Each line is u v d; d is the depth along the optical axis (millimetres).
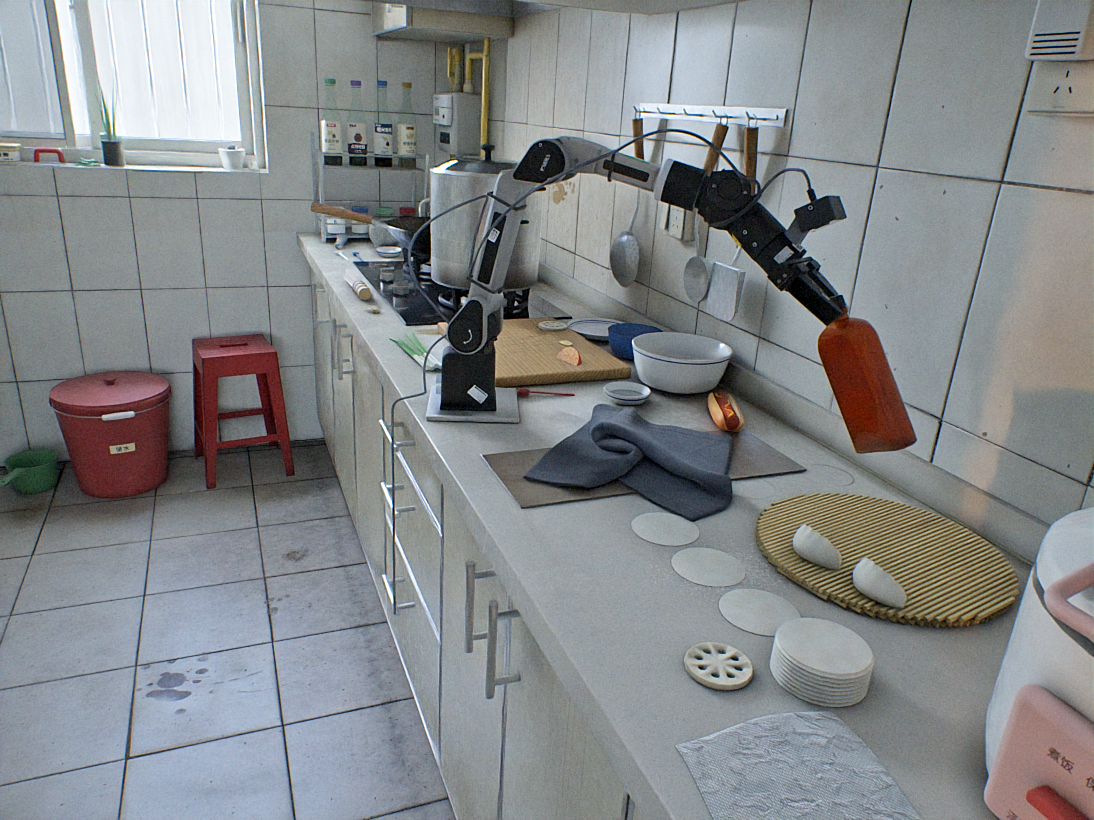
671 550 926
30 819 1478
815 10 1220
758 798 594
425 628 1523
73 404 2459
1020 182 937
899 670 746
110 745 1651
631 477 1087
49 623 2006
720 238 1497
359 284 1980
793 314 1324
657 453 1106
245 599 2145
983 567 908
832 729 666
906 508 1041
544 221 2287
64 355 2723
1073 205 880
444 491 1293
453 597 1296
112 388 2579
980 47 969
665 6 1498
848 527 979
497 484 1060
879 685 724
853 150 1172
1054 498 928
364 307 1901
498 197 1173
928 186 1055
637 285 1809
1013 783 534
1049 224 907
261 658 1927
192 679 1846
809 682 693
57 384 2609
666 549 928
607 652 746
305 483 2798
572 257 2127
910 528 988
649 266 1752
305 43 2658
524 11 2243
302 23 2635
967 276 1011
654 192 1115
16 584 2151
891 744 656
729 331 1495
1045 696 516
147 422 2577
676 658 743
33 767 1589
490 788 1181
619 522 982
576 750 847
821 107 1225
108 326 2741
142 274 2723
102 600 2107
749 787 604
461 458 1131
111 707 1750
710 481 1049
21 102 2553
